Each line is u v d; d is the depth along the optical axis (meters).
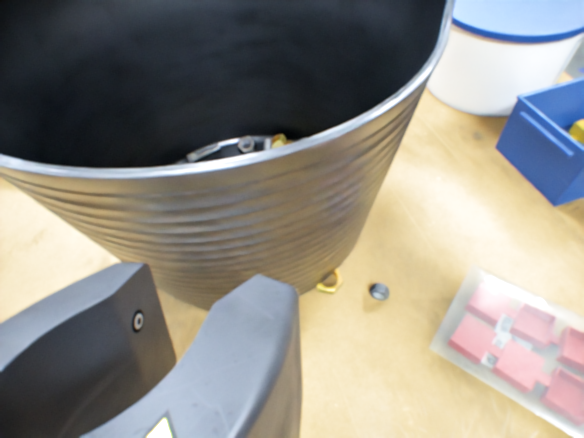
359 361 0.331
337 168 0.199
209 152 0.480
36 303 0.118
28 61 0.316
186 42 0.416
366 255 0.396
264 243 0.236
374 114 0.182
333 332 0.348
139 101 0.418
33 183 0.183
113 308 0.125
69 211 0.206
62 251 0.422
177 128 0.464
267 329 0.108
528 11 0.455
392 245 0.401
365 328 0.348
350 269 0.387
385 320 0.352
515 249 0.390
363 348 0.338
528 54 0.442
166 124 0.453
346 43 0.377
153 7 0.385
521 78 0.467
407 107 0.209
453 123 0.514
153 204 0.182
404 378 0.321
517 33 0.424
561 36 0.423
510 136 0.449
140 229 0.207
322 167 0.190
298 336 0.132
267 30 0.415
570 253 0.384
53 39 0.335
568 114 0.474
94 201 0.184
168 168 0.162
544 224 0.406
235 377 0.090
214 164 0.163
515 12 0.455
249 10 0.404
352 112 0.410
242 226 0.211
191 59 0.429
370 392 0.315
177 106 0.451
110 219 0.200
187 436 0.077
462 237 0.402
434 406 0.307
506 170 0.456
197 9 0.400
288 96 0.460
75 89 0.357
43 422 0.107
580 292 0.358
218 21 0.411
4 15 0.299
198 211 0.190
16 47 0.307
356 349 0.337
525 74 0.462
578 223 0.405
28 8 0.315
